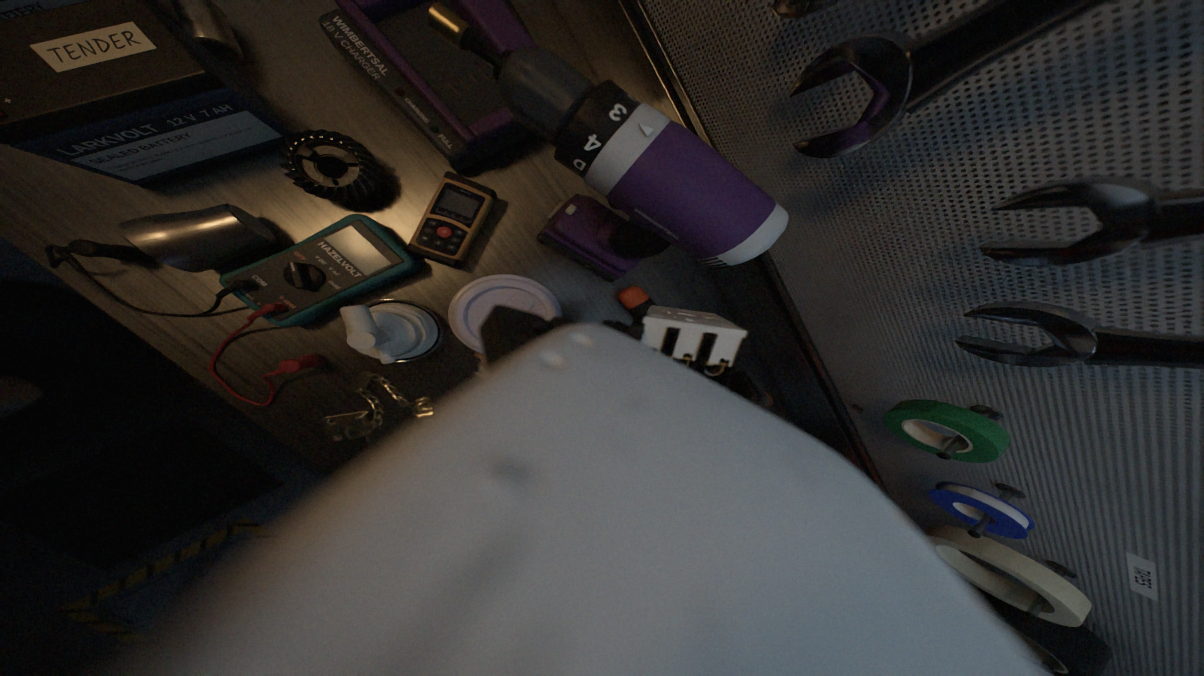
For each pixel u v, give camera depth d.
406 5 0.277
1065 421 0.217
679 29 0.247
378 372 0.369
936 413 0.244
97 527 1.070
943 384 0.271
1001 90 0.147
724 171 0.173
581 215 0.321
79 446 1.018
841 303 0.318
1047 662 0.318
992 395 0.244
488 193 0.332
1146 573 0.242
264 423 0.351
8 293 0.892
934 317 0.240
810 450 0.072
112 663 1.167
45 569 1.061
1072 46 0.126
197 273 0.311
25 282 0.879
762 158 0.280
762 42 0.209
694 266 0.439
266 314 0.304
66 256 0.262
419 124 0.299
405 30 0.282
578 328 0.079
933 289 0.241
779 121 0.234
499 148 0.340
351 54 0.277
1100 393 0.192
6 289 0.874
